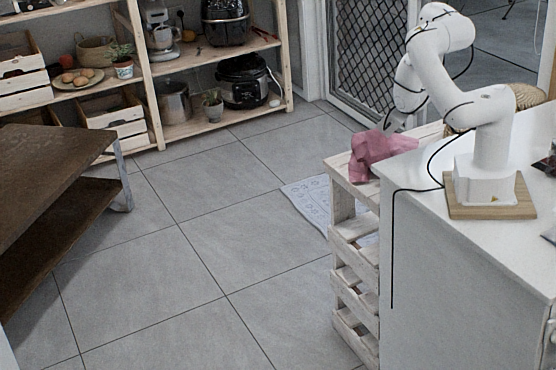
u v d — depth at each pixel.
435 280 1.691
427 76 1.458
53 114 3.611
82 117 3.664
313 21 3.939
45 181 2.699
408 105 1.704
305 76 4.116
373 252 2.061
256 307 2.600
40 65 3.248
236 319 2.550
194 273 2.808
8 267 2.677
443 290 1.671
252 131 3.899
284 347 2.407
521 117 1.946
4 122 3.792
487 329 1.547
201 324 2.541
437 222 1.599
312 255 2.855
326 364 2.324
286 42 3.851
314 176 3.393
